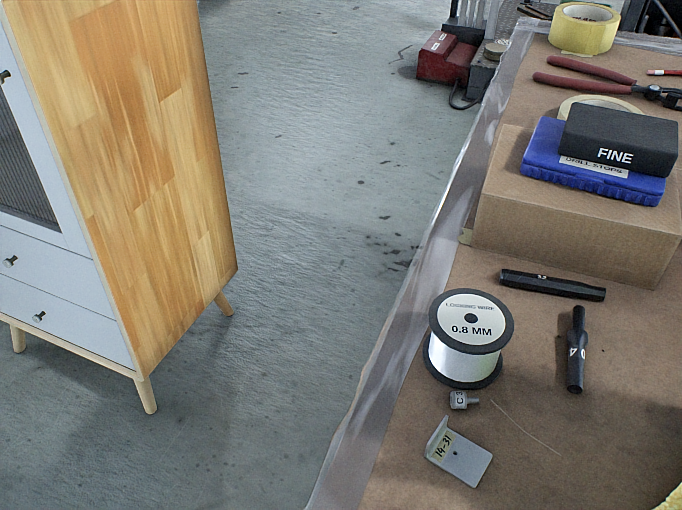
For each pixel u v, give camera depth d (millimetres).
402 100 2479
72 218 945
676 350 484
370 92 2533
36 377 1416
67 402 1364
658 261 513
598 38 904
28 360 1454
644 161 517
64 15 777
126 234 1024
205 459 1259
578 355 463
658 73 865
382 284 1658
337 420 1331
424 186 2014
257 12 3240
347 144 2215
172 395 1379
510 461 410
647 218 507
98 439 1293
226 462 1254
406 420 434
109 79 883
